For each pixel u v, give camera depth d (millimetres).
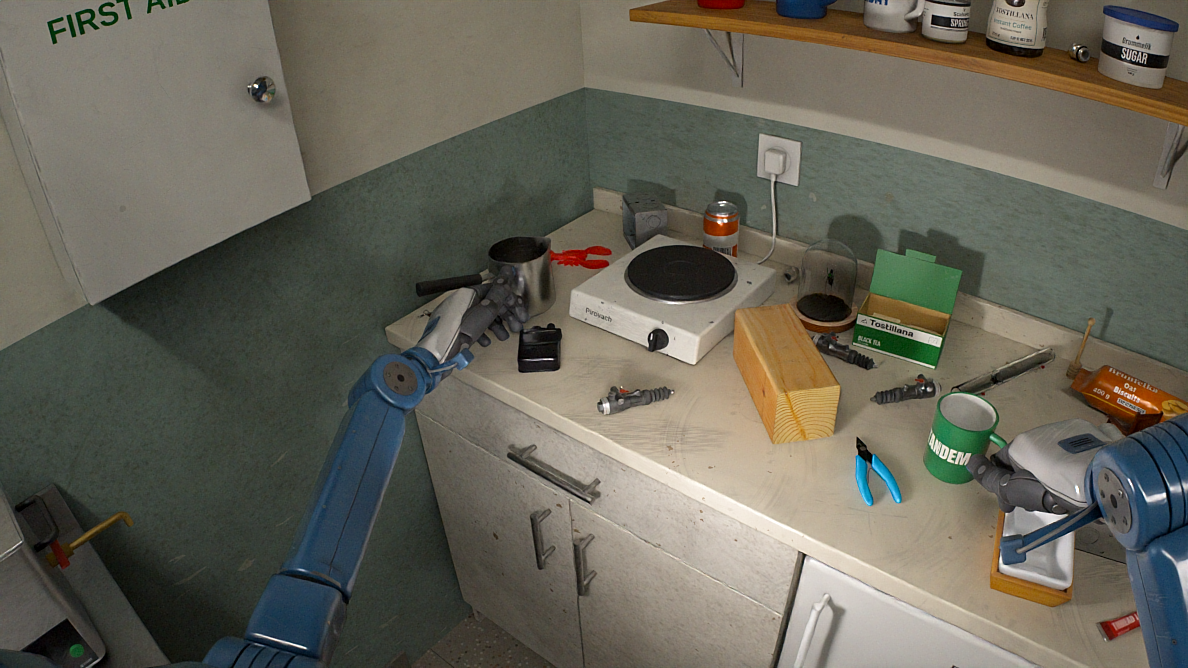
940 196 1104
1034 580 688
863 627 863
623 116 1461
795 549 882
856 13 1033
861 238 1242
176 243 808
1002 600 718
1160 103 662
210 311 1022
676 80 1336
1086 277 991
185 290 979
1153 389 878
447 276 1379
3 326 785
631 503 1068
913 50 843
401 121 1172
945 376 1051
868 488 869
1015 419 957
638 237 1393
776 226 1351
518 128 1385
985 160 1024
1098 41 822
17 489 855
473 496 1408
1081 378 970
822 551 823
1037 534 473
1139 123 833
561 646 1494
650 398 1039
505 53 1290
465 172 1322
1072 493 513
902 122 1089
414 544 1566
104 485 964
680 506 994
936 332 1101
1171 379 939
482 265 1442
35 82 616
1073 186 945
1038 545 471
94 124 683
